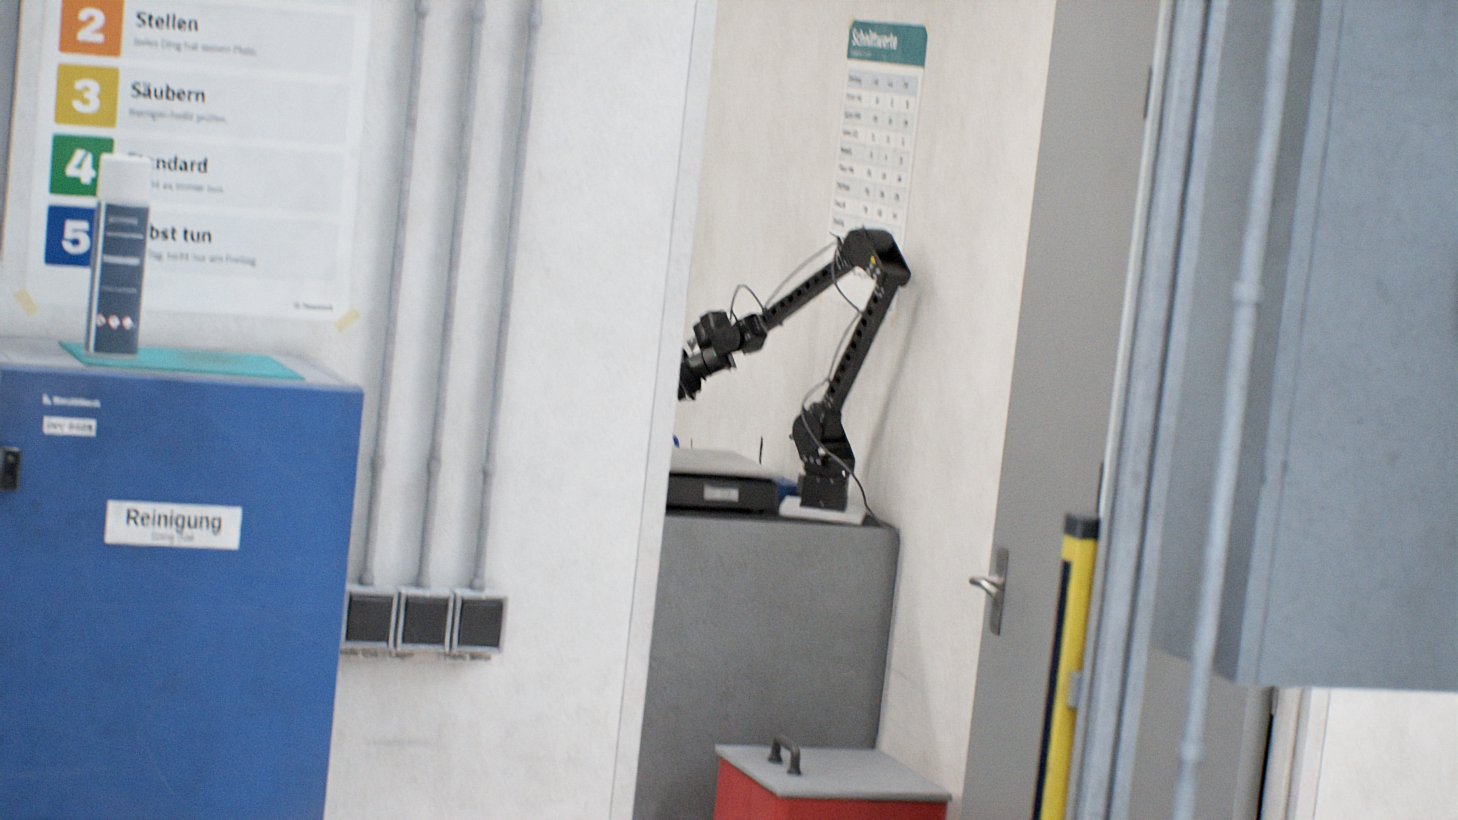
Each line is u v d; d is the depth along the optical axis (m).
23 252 4.213
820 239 7.145
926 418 6.561
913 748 6.523
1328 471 2.872
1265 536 2.861
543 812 4.556
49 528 3.943
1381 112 2.839
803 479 6.650
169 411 3.970
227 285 4.305
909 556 6.598
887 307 6.589
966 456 6.374
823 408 6.673
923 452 6.565
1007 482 5.935
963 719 6.313
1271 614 2.874
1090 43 5.720
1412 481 2.902
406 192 4.342
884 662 6.648
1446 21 2.847
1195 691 2.870
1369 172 2.843
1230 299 2.924
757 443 7.424
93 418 3.941
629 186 4.467
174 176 4.262
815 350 7.133
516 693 4.518
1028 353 5.884
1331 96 2.822
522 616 4.505
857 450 6.881
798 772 6.178
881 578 6.643
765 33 7.535
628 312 4.492
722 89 7.779
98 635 3.981
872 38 6.937
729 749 6.342
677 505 6.540
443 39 4.353
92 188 4.230
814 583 6.596
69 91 4.203
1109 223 5.598
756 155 7.541
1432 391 2.895
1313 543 2.878
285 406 4.016
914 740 6.521
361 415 4.049
